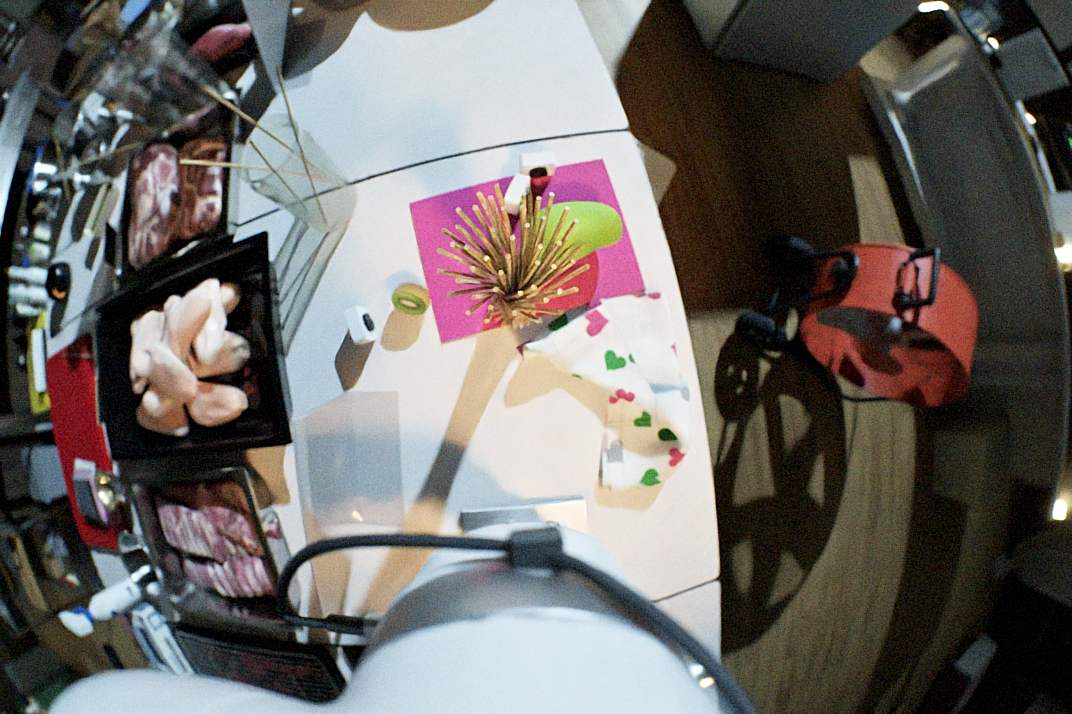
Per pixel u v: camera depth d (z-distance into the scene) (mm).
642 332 557
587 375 542
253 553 520
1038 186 469
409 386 553
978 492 980
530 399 559
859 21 816
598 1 1344
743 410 1322
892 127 1203
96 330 468
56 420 496
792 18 946
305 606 538
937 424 1367
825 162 1363
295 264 551
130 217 497
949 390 768
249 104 552
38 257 872
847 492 1335
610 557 112
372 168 558
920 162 1187
